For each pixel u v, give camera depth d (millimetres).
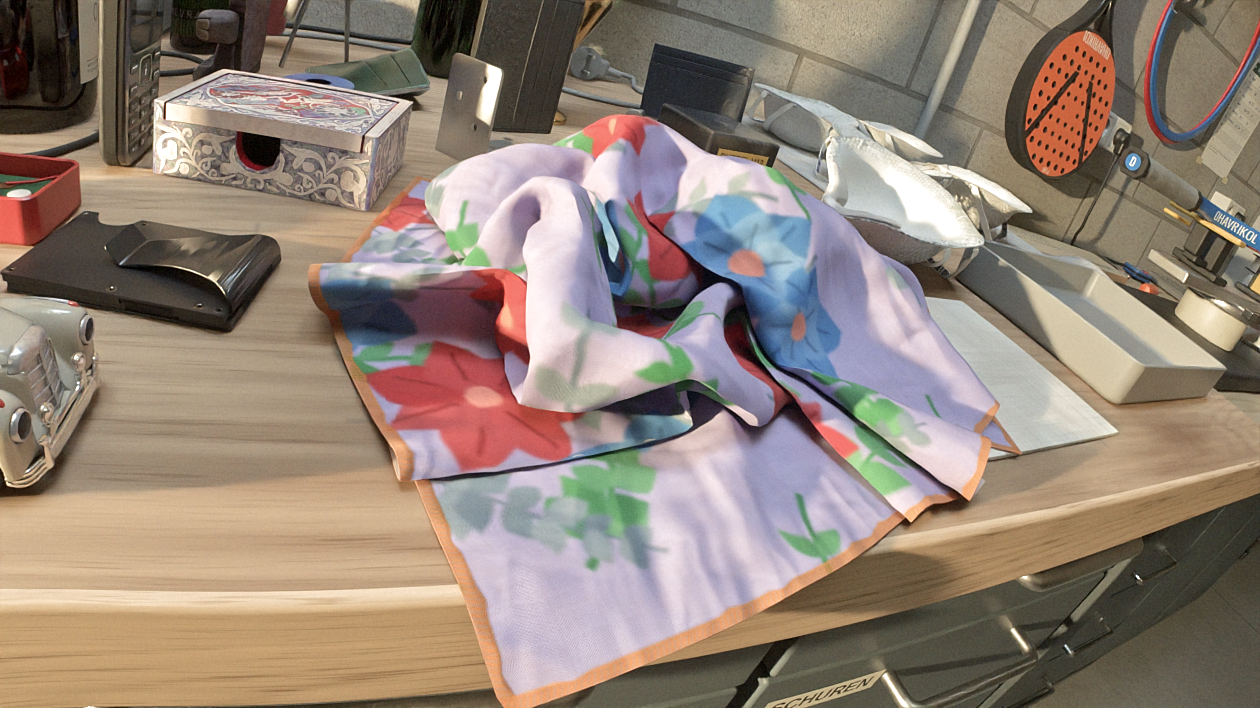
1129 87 1073
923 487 220
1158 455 339
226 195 271
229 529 139
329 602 135
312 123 272
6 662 112
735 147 481
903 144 739
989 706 676
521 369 215
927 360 288
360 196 289
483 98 359
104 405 154
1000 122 1021
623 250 255
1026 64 904
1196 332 874
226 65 381
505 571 154
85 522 125
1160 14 988
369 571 144
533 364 184
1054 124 957
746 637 205
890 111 940
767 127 749
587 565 163
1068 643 1021
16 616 106
